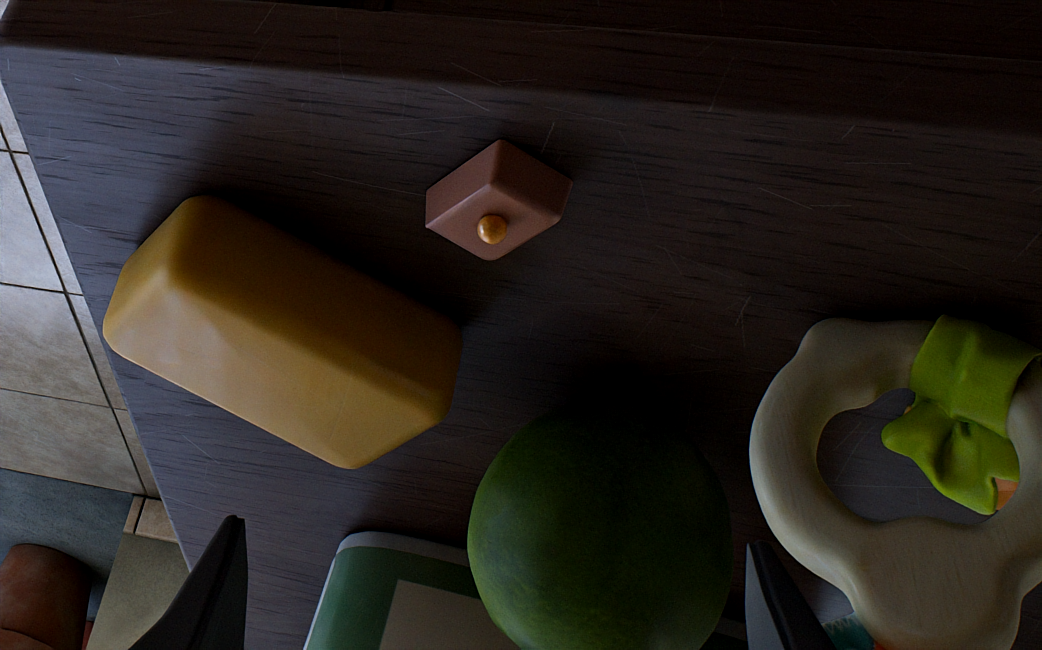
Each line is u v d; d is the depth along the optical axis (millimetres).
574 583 398
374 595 530
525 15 421
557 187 372
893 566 335
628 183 370
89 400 2294
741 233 372
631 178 369
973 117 326
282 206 419
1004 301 363
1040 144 323
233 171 414
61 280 2057
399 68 367
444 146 380
